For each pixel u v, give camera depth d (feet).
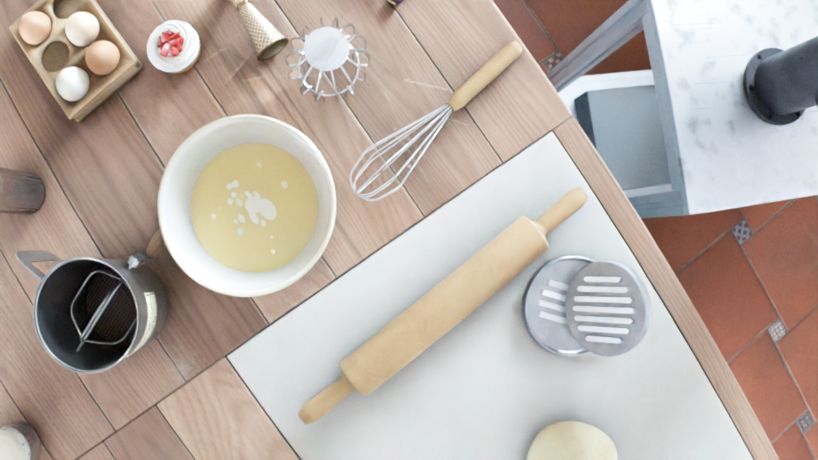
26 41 2.529
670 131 3.247
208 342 2.700
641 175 5.056
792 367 5.990
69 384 2.663
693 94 3.171
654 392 2.809
